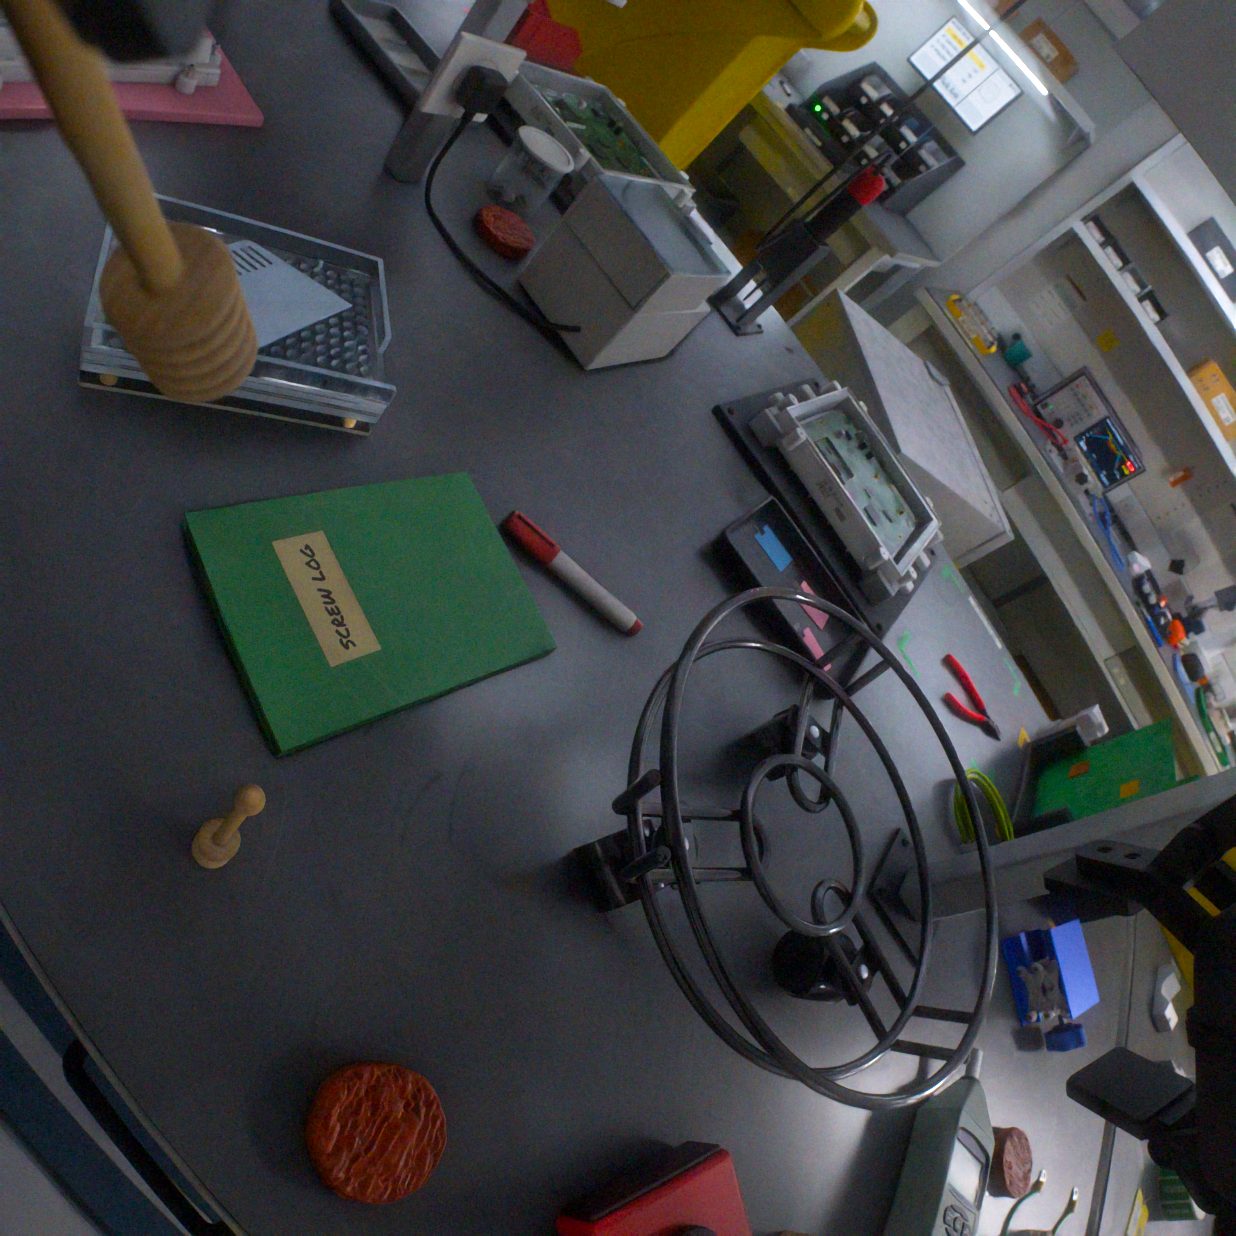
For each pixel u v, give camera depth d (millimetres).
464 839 417
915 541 915
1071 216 2355
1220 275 2017
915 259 2412
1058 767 959
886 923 626
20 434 342
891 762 578
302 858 354
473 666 460
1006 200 2502
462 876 405
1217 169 334
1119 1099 207
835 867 615
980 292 2668
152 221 74
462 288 645
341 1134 290
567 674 522
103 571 347
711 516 731
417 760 420
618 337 668
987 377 2180
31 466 340
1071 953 713
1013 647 3120
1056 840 549
